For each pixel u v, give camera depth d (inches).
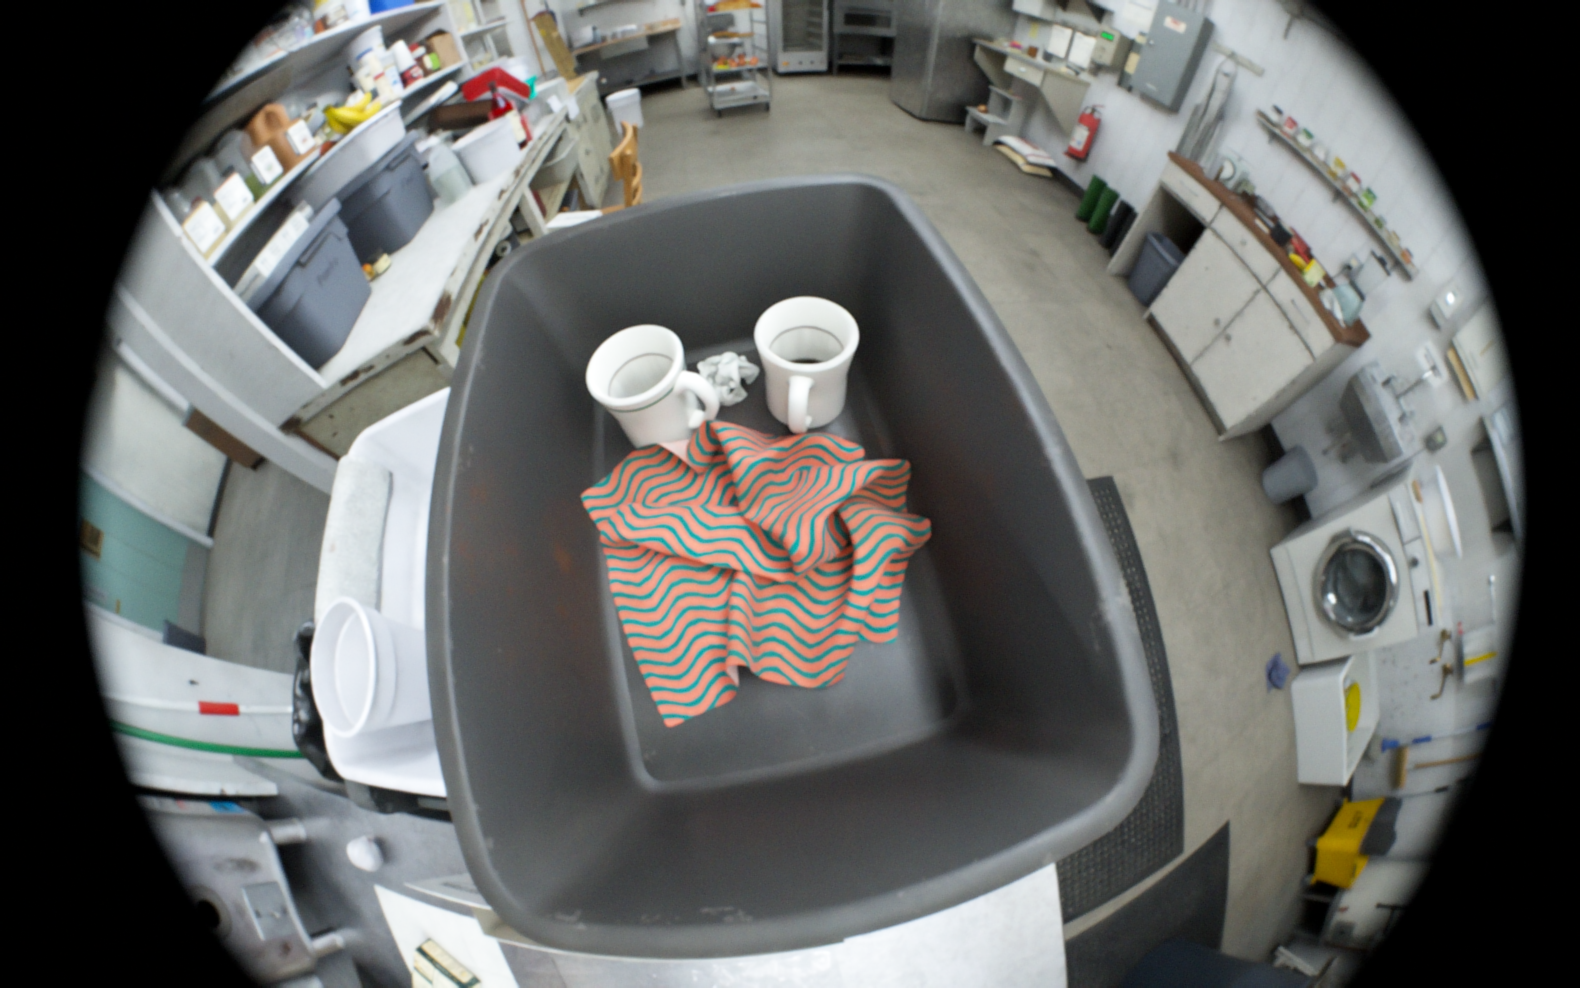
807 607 13.67
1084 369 58.80
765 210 12.13
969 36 69.62
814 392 13.79
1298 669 37.55
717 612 13.60
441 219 30.81
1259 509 49.24
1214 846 29.05
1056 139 80.83
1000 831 6.04
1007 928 9.39
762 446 14.76
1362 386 23.22
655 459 15.30
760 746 12.17
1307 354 30.22
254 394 15.96
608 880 6.40
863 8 94.76
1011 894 9.99
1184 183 40.04
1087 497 7.64
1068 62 57.88
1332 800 24.08
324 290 18.67
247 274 9.48
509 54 72.94
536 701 8.74
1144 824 32.98
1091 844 33.08
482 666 7.35
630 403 12.09
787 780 11.42
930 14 64.17
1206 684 39.43
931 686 12.80
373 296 26.02
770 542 13.94
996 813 6.71
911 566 14.19
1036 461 8.29
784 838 7.92
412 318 23.16
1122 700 6.32
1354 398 25.84
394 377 25.71
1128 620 6.74
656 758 11.94
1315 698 30.34
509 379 10.69
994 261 68.87
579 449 14.60
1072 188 85.77
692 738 12.22
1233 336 44.38
